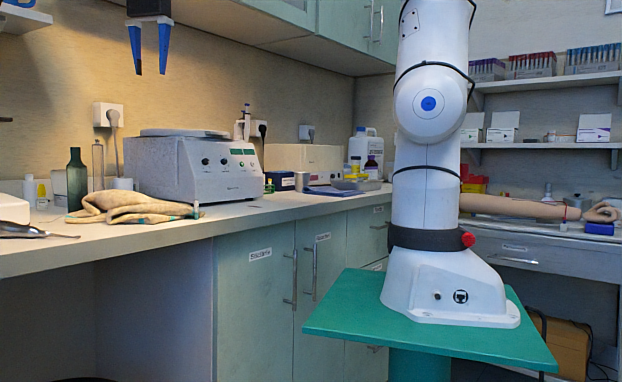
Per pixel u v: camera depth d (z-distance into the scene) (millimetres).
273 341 1144
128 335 1203
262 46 1822
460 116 611
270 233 1102
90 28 1274
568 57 1733
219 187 1134
